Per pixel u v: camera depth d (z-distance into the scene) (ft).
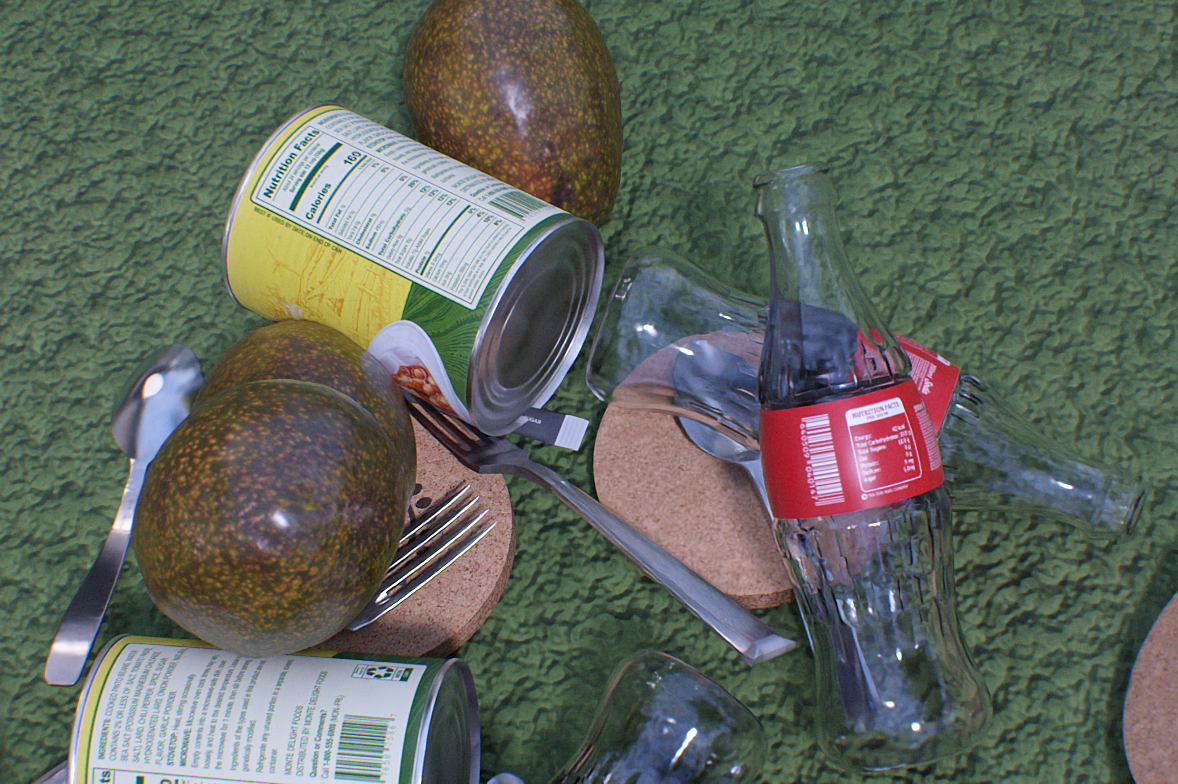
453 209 2.417
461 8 2.558
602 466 2.492
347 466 2.037
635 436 2.506
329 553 2.023
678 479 2.473
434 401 2.463
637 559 2.299
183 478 2.034
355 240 2.427
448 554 2.459
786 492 2.193
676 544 2.435
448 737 2.229
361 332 2.448
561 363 2.579
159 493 2.052
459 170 2.476
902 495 2.167
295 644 2.091
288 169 2.472
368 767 2.101
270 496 2.000
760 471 2.436
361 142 2.489
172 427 2.604
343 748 2.110
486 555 2.453
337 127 2.507
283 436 2.027
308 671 2.171
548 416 2.551
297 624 2.057
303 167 2.469
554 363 2.564
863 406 2.161
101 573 2.515
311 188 2.457
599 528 2.341
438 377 2.416
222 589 2.027
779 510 2.211
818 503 2.171
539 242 2.383
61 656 2.438
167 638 2.255
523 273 2.398
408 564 2.458
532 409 2.556
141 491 2.103
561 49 2.550
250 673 2.172
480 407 2.448
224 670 2.178
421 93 2.580
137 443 2.602
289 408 2.049
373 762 2.101
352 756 2.106
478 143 2.547
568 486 2.393
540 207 2.440
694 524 2.444
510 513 2.475
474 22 2.543
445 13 2.567
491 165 2.556
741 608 2.249
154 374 2.630
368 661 2.189
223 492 2.008
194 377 2.640
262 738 2.124
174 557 2.037
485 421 2.473
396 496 2.087
